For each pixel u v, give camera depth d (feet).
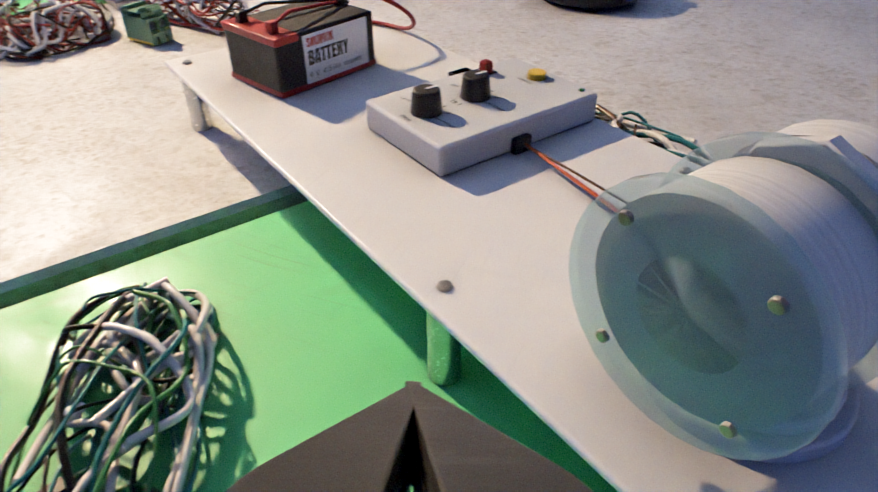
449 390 1.128
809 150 0.680
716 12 2.677
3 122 2.019
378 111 1.434
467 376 1.154
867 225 0.610
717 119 1.852
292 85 1.647
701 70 2.157
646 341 0.729
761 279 0.580
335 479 0.279
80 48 2.560
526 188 1.287
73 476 0.876
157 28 2.571
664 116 1.870
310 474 0.283
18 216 1.585
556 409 0.839
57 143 1.900
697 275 0.634
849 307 0.577
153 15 2.544
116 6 2.949
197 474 0.996
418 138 1.332
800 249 0.567
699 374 0.679
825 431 0.777
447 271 1.074
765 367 0.609
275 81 1.630
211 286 1.363
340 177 1.327
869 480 0.752
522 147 1.397
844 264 0.581
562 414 0.832
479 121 1.372
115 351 1.043
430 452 0.316
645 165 1.359
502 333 0.954
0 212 1.600
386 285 1.361
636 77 2.111
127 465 1.010
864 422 0.819
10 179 1.732
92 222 1.562
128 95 2.183
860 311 0.586
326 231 1.524
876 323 0.611
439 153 1.288
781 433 0.770
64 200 1.644
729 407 0.666
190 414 1.010
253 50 1.635
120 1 2.953
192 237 1.582
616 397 0.854
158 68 2.384
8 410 1.099
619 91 2.019
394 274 1.070
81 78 2.310
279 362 1.185
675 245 0.645
